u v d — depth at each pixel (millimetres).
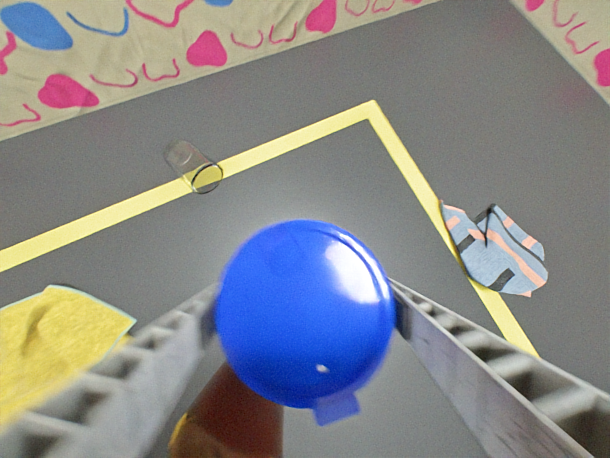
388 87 462
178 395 305
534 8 526
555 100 479
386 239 378
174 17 341
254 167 398
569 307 366
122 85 393
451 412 318
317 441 300
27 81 330
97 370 53
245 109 428
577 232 402
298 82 452
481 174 422
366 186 401
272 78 451
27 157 379
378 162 415
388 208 393
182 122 413
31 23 282
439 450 306
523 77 491
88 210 362
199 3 339
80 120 402
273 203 383
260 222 373
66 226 353
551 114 469
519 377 51
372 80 464
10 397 277
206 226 366
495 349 58
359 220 384
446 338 60
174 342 64
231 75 447
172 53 383
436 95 464
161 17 334
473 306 358
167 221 365
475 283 367
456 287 364
